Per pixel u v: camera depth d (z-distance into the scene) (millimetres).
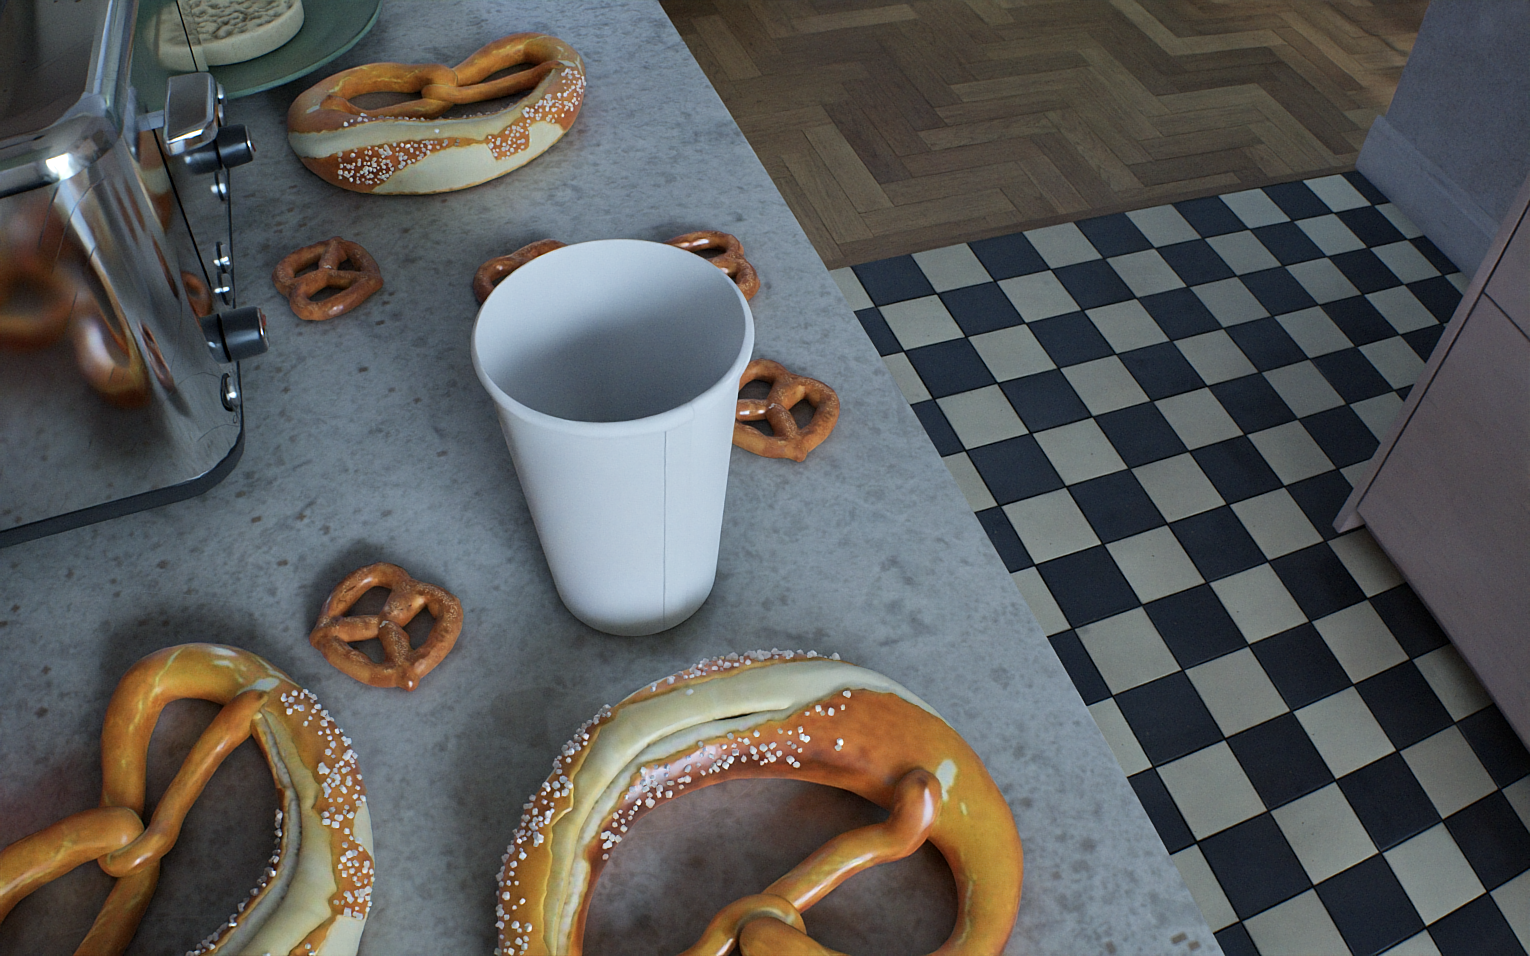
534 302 407
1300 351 1883
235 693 415
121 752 400
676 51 733
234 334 494
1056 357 1854
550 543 422
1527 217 1174
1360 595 1568
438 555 480
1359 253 2062
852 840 391
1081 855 402
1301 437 1758
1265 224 2103
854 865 387
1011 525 1639
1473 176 1967
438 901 387
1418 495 1459
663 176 646
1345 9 2716
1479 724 1433
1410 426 1444
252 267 595
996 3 2606
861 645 457
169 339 428
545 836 376
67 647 445
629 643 455
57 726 422
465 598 467
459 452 515
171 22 510
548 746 426
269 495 498
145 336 417
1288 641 1519
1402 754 1407
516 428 369
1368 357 1880
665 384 447
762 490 505
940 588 475
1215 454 1731
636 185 640
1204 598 1563
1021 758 427
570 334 426
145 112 416
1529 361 1225
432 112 675
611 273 413
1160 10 2631
